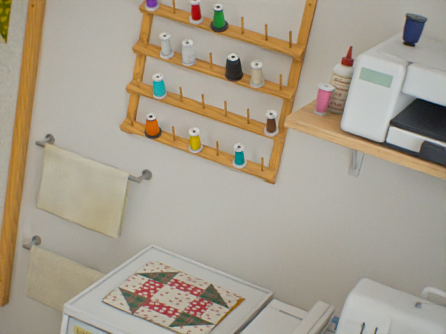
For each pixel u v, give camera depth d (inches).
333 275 86.49
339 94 71.14
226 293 85.58
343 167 83.30
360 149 67.07
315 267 87.03
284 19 81.91
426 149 64.08
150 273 86.25
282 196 86.49
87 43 90.68
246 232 89.03
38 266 97.22
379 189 82.47
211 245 90.98
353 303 67.67
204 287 85.80
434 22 76.74
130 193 93.21
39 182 97.44
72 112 93.48
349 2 79.17
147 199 92.58
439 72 64.84
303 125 68.36
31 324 103.01
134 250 94.82
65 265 95.78
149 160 91.30
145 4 85.51
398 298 68.61
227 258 90.63
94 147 93.51
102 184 91.41
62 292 96.83
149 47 86.96
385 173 81.86
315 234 86.14
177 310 81.16
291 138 84.60
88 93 92.13
